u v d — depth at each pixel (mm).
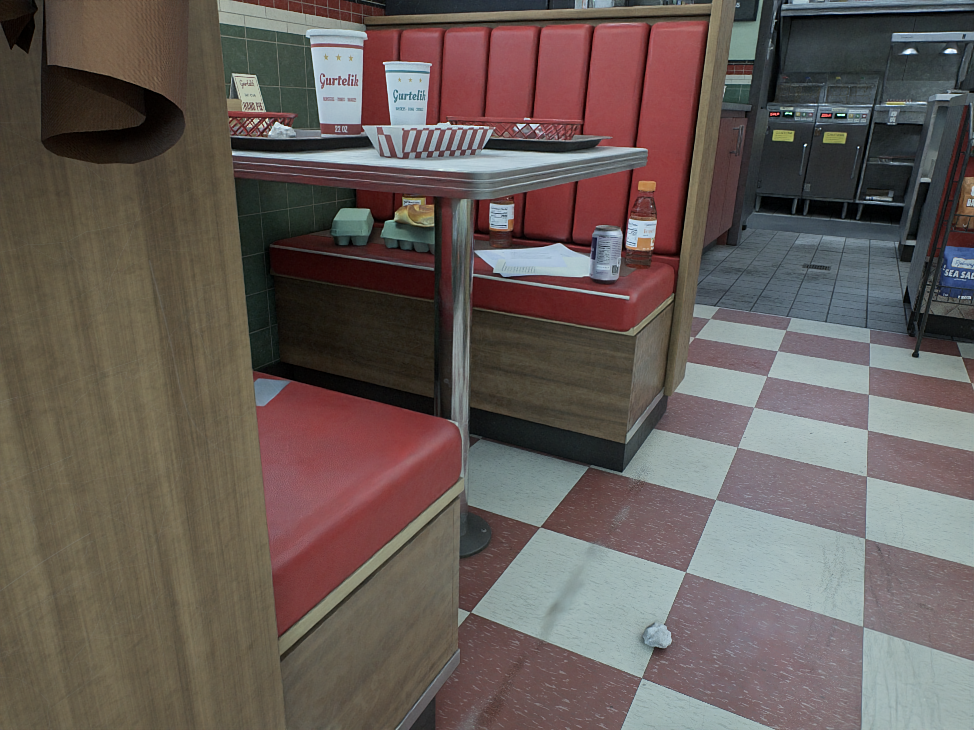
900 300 3387
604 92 1799
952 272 2518
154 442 424
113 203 372
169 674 470
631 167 1268
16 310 338
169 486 440
